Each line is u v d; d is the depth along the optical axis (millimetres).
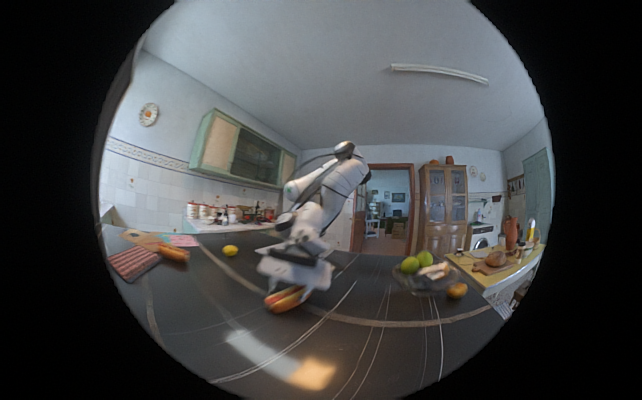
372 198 8827
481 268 387
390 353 100
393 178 6066
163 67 486
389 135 2433
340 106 1811
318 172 729
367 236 4868
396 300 291
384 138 2581
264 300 283
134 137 451
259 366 64
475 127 1375
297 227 422
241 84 1331
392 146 2786
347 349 134
